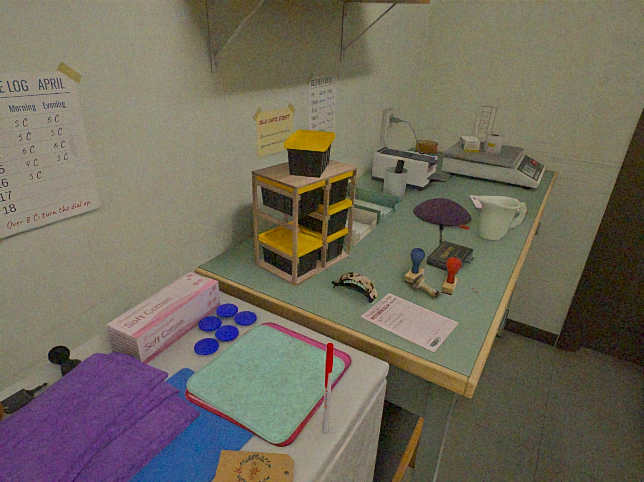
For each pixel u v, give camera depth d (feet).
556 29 5.056
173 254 2.885
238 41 2.882
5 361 2.125
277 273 2.985
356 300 2.756
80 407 1.798
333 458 1.860
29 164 1.973
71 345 2.410
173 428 1.752
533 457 4.761
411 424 4.132
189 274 2.608
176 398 1.935
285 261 2.939
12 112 1.863
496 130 5.790
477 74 5.663
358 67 4.403
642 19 4.644
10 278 2.039
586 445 4.931
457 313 2.671
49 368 2.136
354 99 4.513
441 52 5.796
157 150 2.554
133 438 1.712
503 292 2.907
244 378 2.079
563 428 5.126
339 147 4.509
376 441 2.451
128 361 2.043
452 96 5.926
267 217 2.869
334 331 2.524
